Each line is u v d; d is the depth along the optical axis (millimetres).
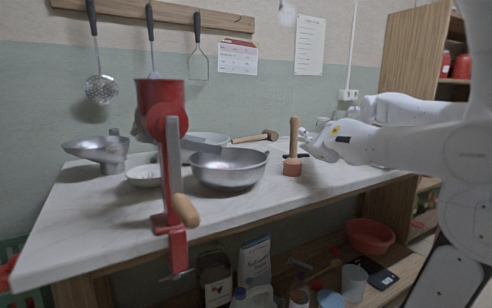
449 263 516
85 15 838
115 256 417
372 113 862
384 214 1785
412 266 1403
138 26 922
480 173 292
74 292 453
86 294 464
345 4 1409
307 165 863
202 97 1105
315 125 1496
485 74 280
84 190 645
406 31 1518
